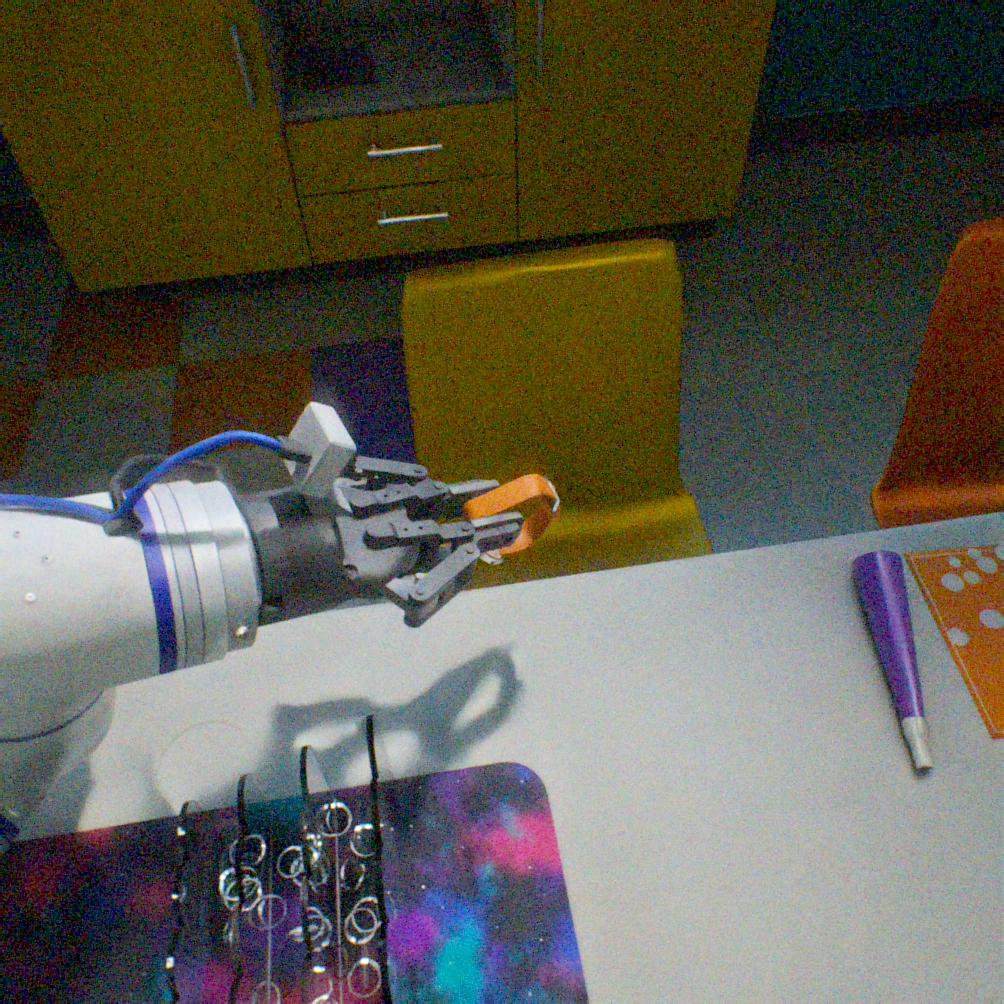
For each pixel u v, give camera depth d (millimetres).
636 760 616
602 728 632
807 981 525
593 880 565
